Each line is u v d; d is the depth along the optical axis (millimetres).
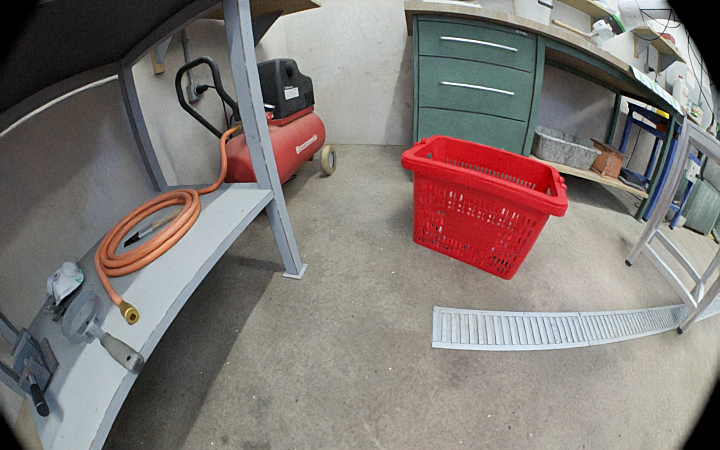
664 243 435
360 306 606
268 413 387
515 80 687
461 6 528
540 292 560
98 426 101
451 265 693
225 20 278
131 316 237
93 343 191
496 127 847
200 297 646
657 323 301
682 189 564
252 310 609
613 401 232
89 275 313
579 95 952
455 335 505
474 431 321
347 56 1312
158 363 450
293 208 1025
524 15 514
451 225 652
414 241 790
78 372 145
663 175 525
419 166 579
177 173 775
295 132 928
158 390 387
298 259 691
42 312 203
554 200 400
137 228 449
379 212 951
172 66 591
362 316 581
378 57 1277
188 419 347
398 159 1416
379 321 566
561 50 511
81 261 356
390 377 448
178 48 578
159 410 345
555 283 573
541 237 752
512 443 276
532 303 537
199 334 539
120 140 487
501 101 768
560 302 516
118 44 242
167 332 534
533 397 340
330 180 1225
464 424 339
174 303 271
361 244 803
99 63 259
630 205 905
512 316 517
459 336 505
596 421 222
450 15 597
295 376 460
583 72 799
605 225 766
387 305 602
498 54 644
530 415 310
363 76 1387
